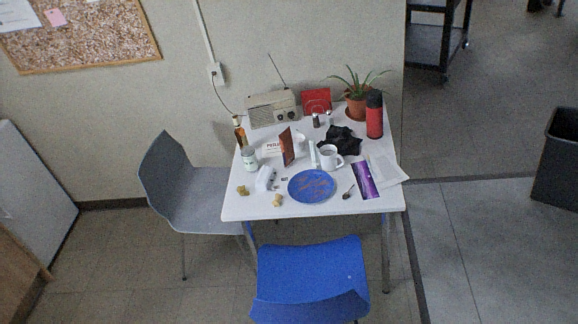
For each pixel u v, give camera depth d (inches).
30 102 91.98
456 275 85.96
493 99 125.70
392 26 76.21
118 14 76.74
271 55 81.32
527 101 122.69
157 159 82.89
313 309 54.23
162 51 81.89
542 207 95.02
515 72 133.94
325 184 69.58
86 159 103.09
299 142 77.81
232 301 89.19
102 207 115.23
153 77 86.04
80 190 111.04
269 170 72.20
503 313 79.02
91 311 92.69
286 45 79.73
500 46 146.36
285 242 98.41
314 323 58.33
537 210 94.63
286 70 83.42
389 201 65.28
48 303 95.98
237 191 70.80
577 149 82.34
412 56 135.88
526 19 157.11
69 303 95.10
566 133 92.32
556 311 77.94
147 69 84.82
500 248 89.01
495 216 95.08
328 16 75.49
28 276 92.52
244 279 92.71
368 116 73.40
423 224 96.35
